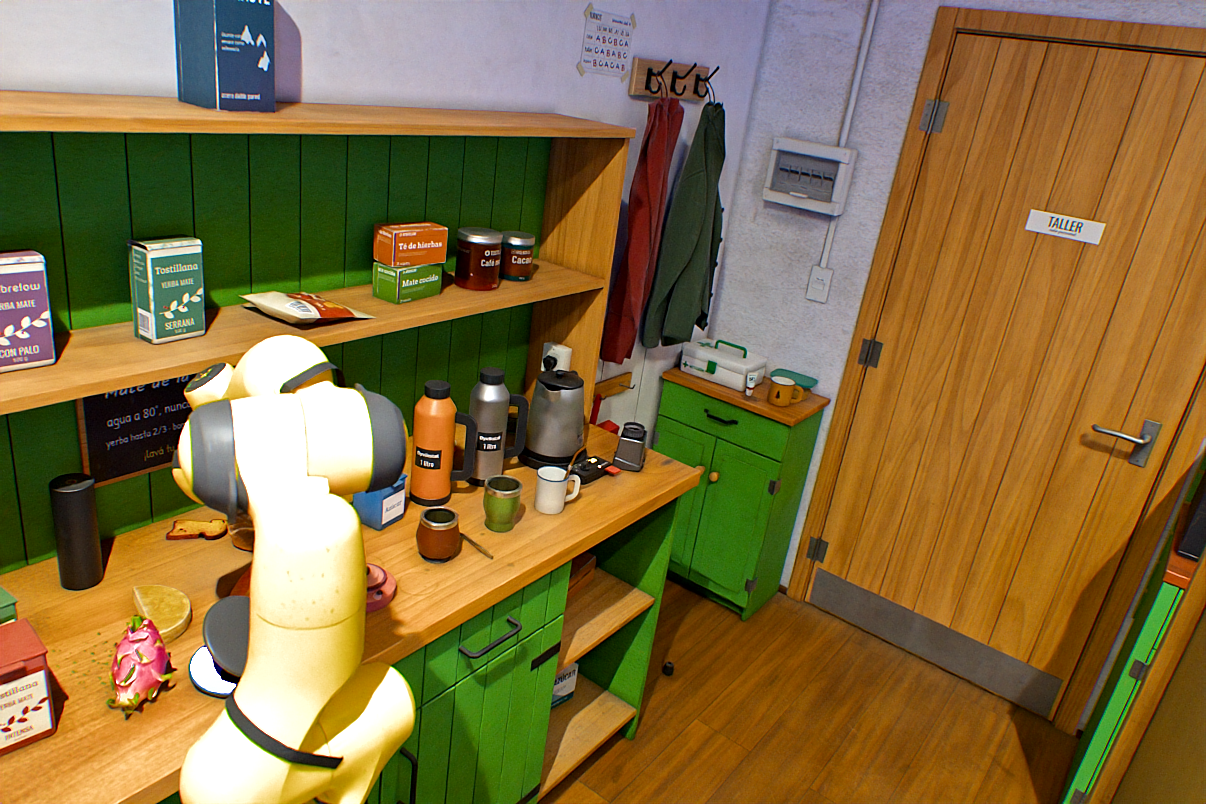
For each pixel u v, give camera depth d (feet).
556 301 7.649
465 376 7.400
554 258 7.549
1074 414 8.558
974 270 8.809
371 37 5.617
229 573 5.110
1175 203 7.665
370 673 3.201
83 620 4.577
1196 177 7.531
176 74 4.726
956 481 9.422
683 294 9.095
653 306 9.200
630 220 8.244
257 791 2.783
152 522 5.495
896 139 8.973
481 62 6.433
